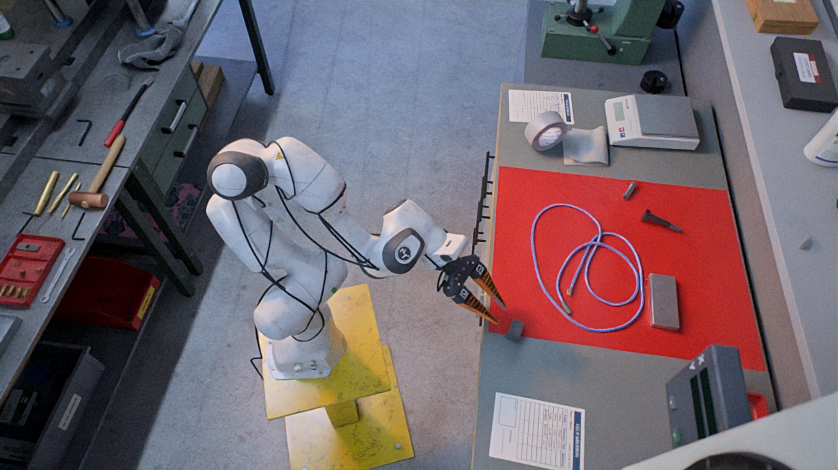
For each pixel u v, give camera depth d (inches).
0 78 68.19
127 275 88.24
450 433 83.64
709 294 59.11
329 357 60.02
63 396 72.38
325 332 56.35
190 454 82.18
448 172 111.36
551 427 51.58
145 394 87.06
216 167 43.99
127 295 87.56
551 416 52.13
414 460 81.57
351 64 129.13
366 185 109.60
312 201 47.20
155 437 83.53
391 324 93.33
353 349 63.11
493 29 135.94
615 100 73.14
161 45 83.52
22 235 65.04
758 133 45.20
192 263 94.56
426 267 99.35
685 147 69.41
